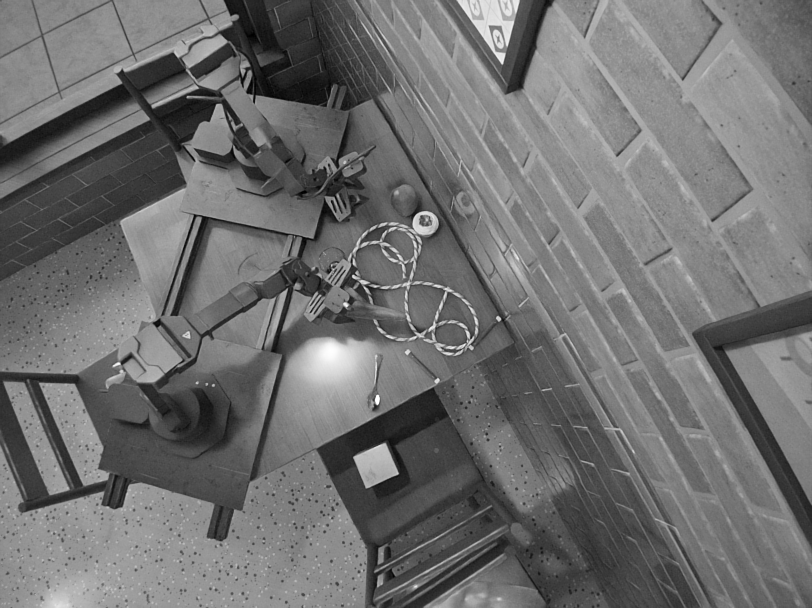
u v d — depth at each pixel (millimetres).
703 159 438
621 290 694
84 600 1850
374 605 1089
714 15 356
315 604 1854
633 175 545
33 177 1657
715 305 515
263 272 1025
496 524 1173
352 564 1888
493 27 649
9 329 2098
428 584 1273
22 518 1919
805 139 334
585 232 716
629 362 775
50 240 2088
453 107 953
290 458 1262
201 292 1360
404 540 1907
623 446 953
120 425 1235
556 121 640
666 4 390
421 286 1360
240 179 1373
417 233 1366
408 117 1265
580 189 672
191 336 900
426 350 1322
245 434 1231
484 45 685
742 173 407
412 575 1129
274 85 1952
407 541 1907
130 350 852
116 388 1203
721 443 623
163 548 1899
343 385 1303
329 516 1929
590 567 1829
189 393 1173
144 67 1423
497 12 620
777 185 374
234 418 1239
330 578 1876
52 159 1672
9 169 1666
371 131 1464
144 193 2147
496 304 1341
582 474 1328
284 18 1671
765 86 344
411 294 1355
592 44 500
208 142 1350
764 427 500
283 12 1645
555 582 1867
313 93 2117
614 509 1197
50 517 1922
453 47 825
